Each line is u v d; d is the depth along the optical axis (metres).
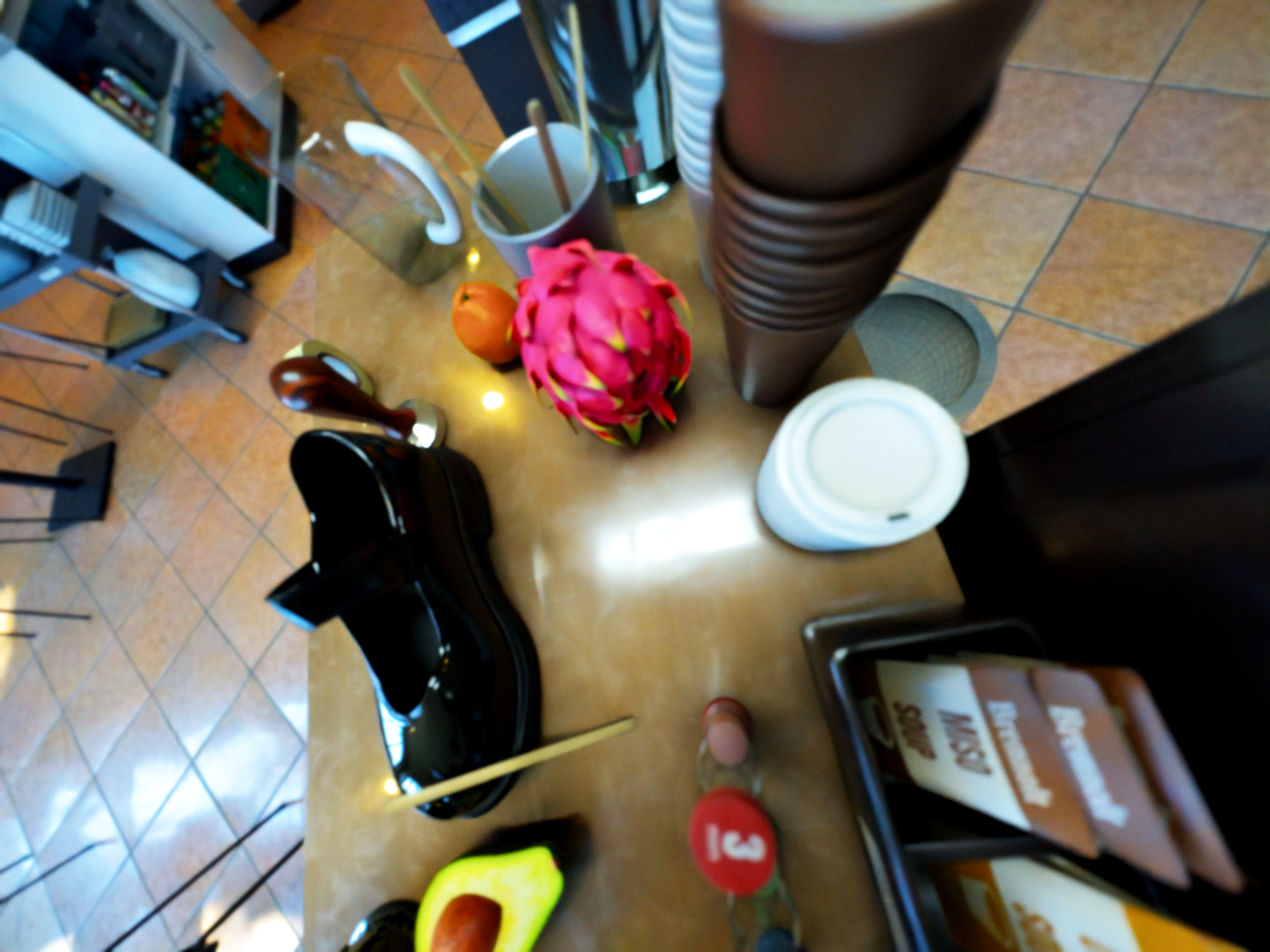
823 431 0.143
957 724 0.132
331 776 0.247
